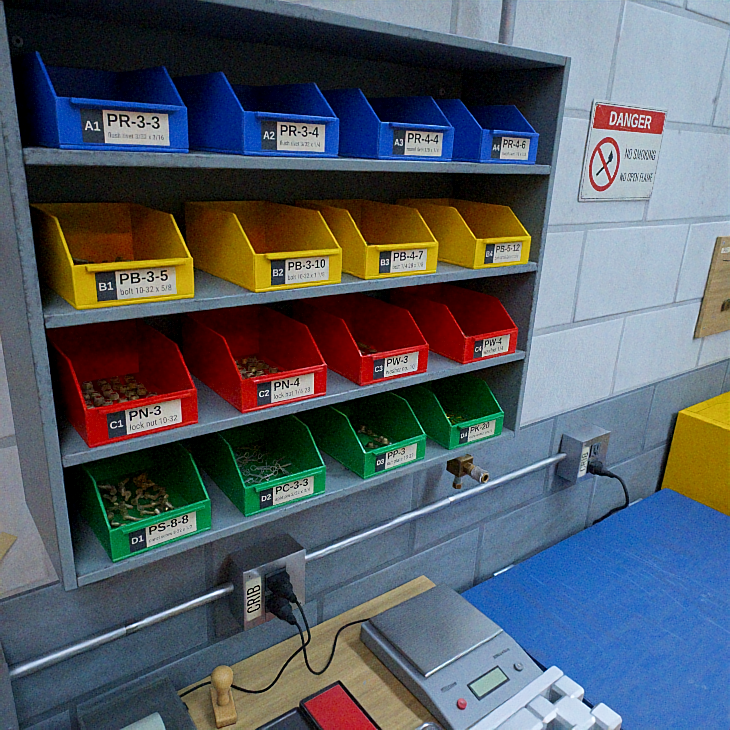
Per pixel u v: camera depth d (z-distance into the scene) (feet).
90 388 2.235
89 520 2.216
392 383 2.556
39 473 1.978
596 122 3.790
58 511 1.881
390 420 2.978
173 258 2.020
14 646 2.575
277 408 2.251
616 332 4.655
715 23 4.256
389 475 2.707
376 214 2.776
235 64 2.397
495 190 3.015
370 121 2.220
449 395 3.382
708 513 5.218
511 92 2.849
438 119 2.417
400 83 2.864
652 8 3.812
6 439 2.327
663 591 4.252
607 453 5.113
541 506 4.742
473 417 3.253
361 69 2.724
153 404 1.975
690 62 4.208
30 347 1.713
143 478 2.501
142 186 2.325
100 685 2.877
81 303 1.759
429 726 2.916
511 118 2.732
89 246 2.229
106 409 1.865
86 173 2.200
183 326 2.506
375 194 2.961
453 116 2.550
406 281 2.439
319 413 2.829
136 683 2.991
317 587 3.541
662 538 4.843
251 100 2.409
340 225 2.418
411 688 3.117
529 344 3.029
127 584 2.806
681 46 4.095
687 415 5.500
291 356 2.529
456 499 3.963
